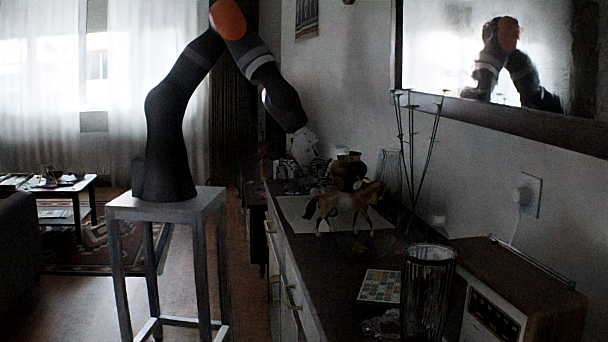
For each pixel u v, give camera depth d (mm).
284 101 1823
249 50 1857
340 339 850
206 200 1945
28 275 2525
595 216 791
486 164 1204
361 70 2328
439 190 1495
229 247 3702
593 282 786
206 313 1879
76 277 2992
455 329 750
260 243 3050
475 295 695
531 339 571
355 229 1466
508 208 1100
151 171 1904
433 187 1540
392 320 910
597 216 785
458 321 741
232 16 1822
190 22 5162
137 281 3013
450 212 1418
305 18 3739
